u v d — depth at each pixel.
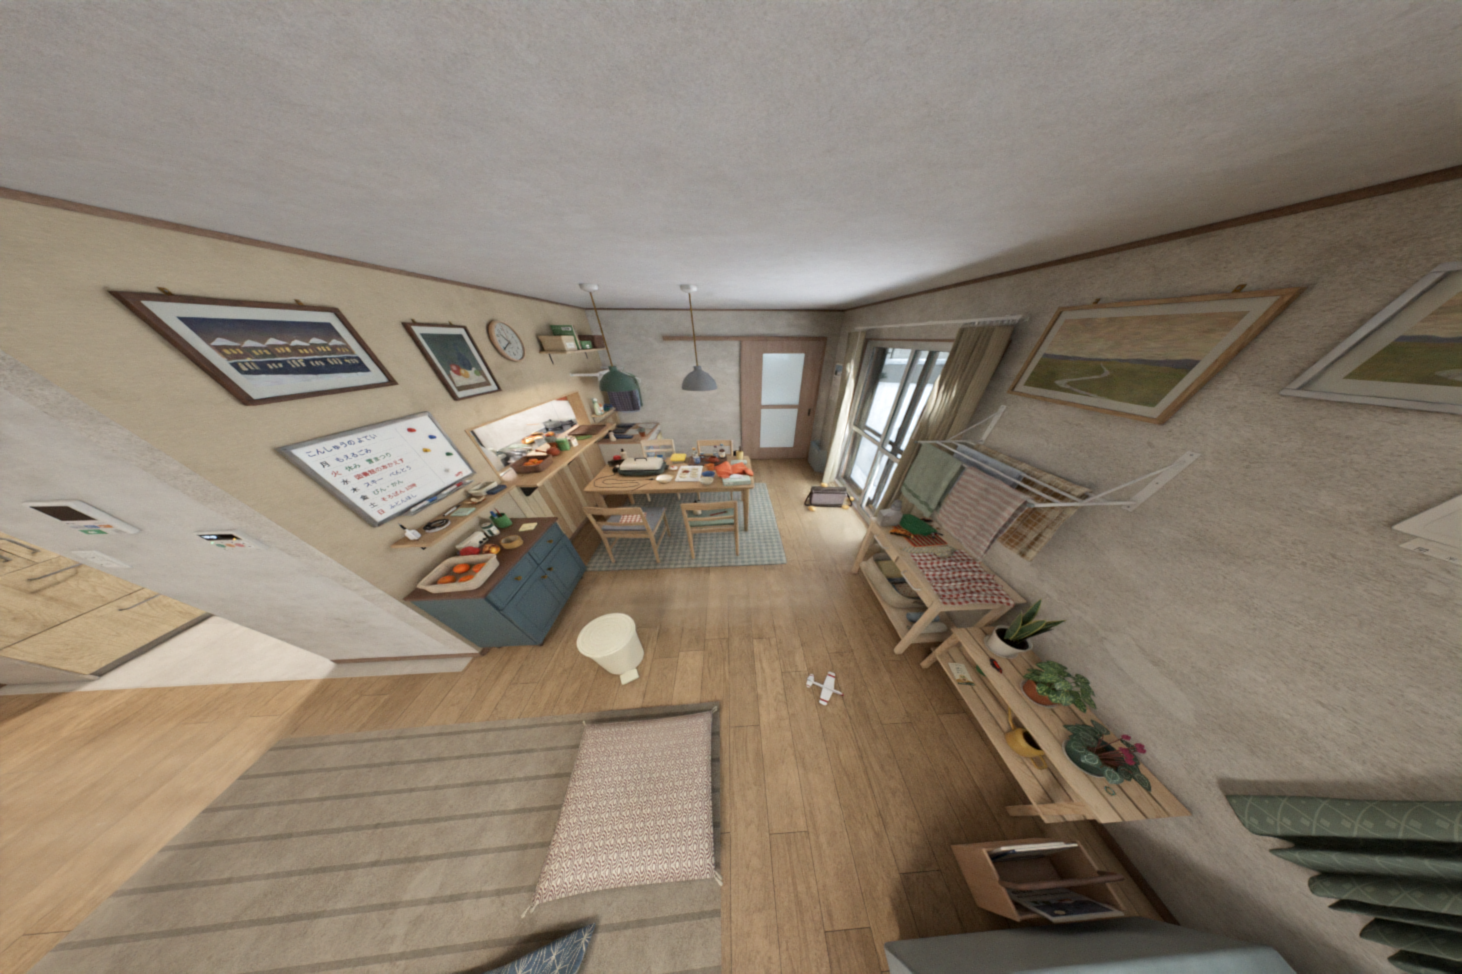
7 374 0.663
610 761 1.247
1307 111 0.417
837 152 0.511
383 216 0.788
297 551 1.096
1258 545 0.776
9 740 1.412
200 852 1.105
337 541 1.153
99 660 1.657
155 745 1.395
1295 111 0.417
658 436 4.113
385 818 1.183
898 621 1.846
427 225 0.851
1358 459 0.648
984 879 0.966
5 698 1.575
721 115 0.427
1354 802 0.638
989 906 0.951
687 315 3.351
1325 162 0.538
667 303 2.813
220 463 0.897
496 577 1.474
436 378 1.572
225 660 1.762
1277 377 0.739
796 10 0.289
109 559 1.063
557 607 1.940
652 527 2.345
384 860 1.088
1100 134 0.465
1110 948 0.735
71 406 0.715
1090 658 1.159
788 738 1.424
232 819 1.180
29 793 1.248
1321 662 0.699
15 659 1.472
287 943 0.939
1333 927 0.698
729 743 1.406
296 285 1.072
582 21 0.300
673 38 0.317
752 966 0.908
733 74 0.360
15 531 0.962
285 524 1.021
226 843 1.124
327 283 1.156
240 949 0.930
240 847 1.116
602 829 1.075
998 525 1.129
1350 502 0.658
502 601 1.489
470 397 1.746
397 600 1.348
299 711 1.523
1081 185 0.621
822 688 1.627
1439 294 0.563
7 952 0.926
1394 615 0.619
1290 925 0.754
